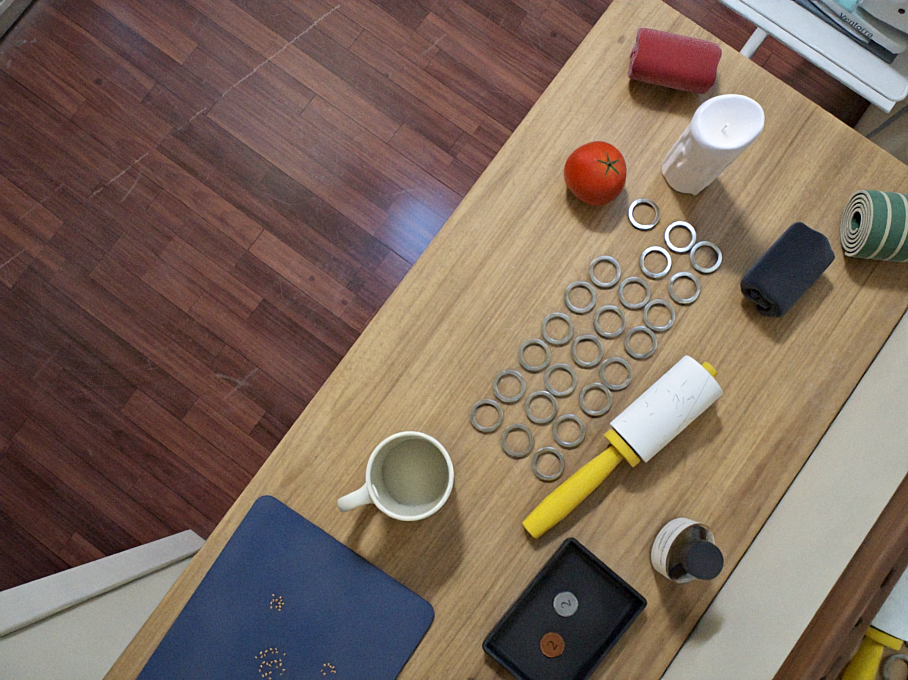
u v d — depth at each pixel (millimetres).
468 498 792
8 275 1745
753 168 834
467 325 815
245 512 792
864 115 1697
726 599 759
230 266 1744
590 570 779
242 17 1819
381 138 1780
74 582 1117
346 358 811
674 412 745
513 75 1797
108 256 1749
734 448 797
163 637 777
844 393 803
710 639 734
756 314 814
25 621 950
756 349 810
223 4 1824
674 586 780
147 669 768
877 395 753
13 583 1660
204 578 779
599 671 770
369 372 809
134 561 1324
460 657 773
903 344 774
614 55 851
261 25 1817
